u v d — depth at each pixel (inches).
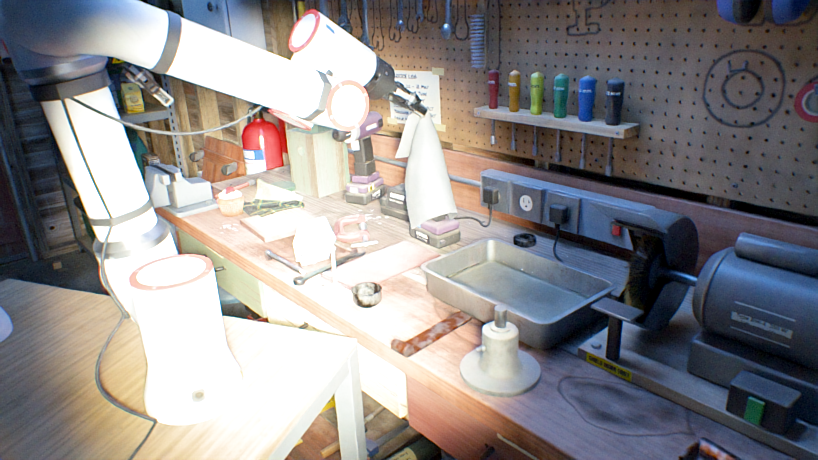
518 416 32.55
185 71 30.82
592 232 51.01
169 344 33.01
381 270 49.84
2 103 135.22
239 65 32.08
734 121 41.50
